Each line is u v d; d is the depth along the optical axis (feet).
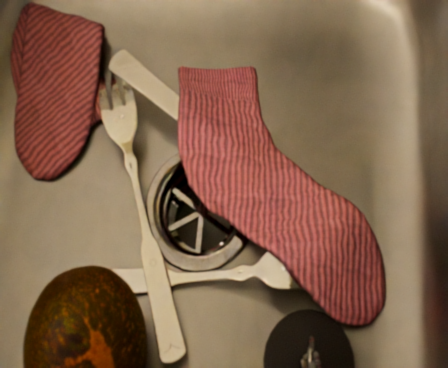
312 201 1.457
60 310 1.209
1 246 1.518
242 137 1.519
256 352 1.393
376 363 1.363
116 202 1.541
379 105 1.577
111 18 1.722
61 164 1.563
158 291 1.423
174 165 1.558
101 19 1.723
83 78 1.629
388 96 1.581
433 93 1.487
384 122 1.558
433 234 1.391
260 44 1.667
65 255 1.502
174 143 1.586
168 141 1.589
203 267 1.463
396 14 1.628
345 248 1.384
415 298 1.382
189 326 1.423
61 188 1.564
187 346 1.408
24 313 1.459
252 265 1.410
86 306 1.208
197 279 1.433
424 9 1.549
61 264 1.495
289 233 1.397
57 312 1.209
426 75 1.533
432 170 1.438
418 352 1.339
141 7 1.721
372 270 1.403
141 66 1.577
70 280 1.256
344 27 1.659
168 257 1.477
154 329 1.395
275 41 1.667
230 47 1.670
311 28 1.667
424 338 1.341
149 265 1.444
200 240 1.515
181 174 1.570
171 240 1.512
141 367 1.273
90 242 1.509
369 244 1.409
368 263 1.402
